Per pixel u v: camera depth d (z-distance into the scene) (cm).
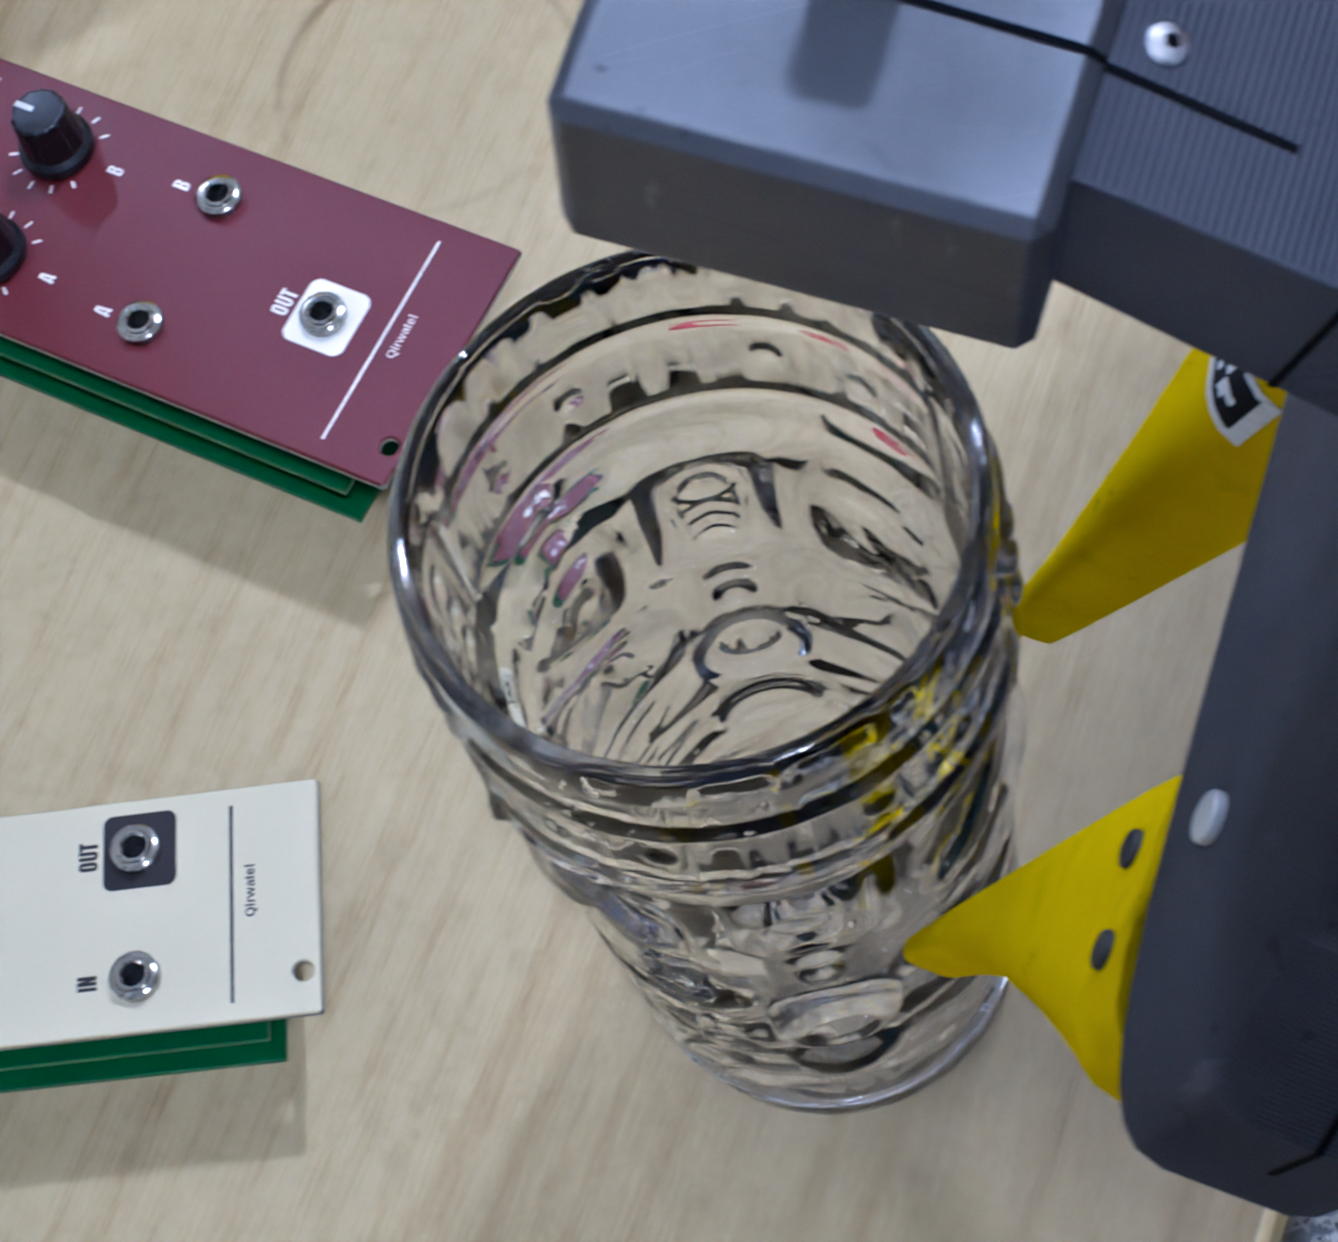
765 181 26.8
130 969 53.7
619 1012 54.8
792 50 26.9
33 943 54.2
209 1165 54.8
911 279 27.6
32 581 60.1
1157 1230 51.8
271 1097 55.1
